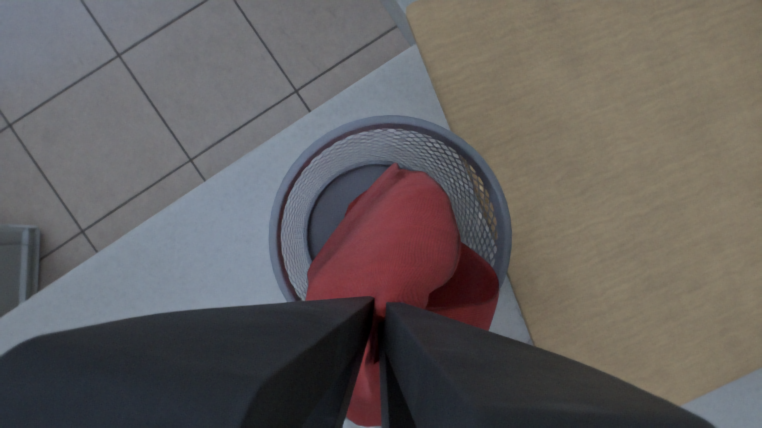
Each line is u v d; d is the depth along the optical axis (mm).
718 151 245
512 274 234
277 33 986
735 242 245
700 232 243
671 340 242
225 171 230
